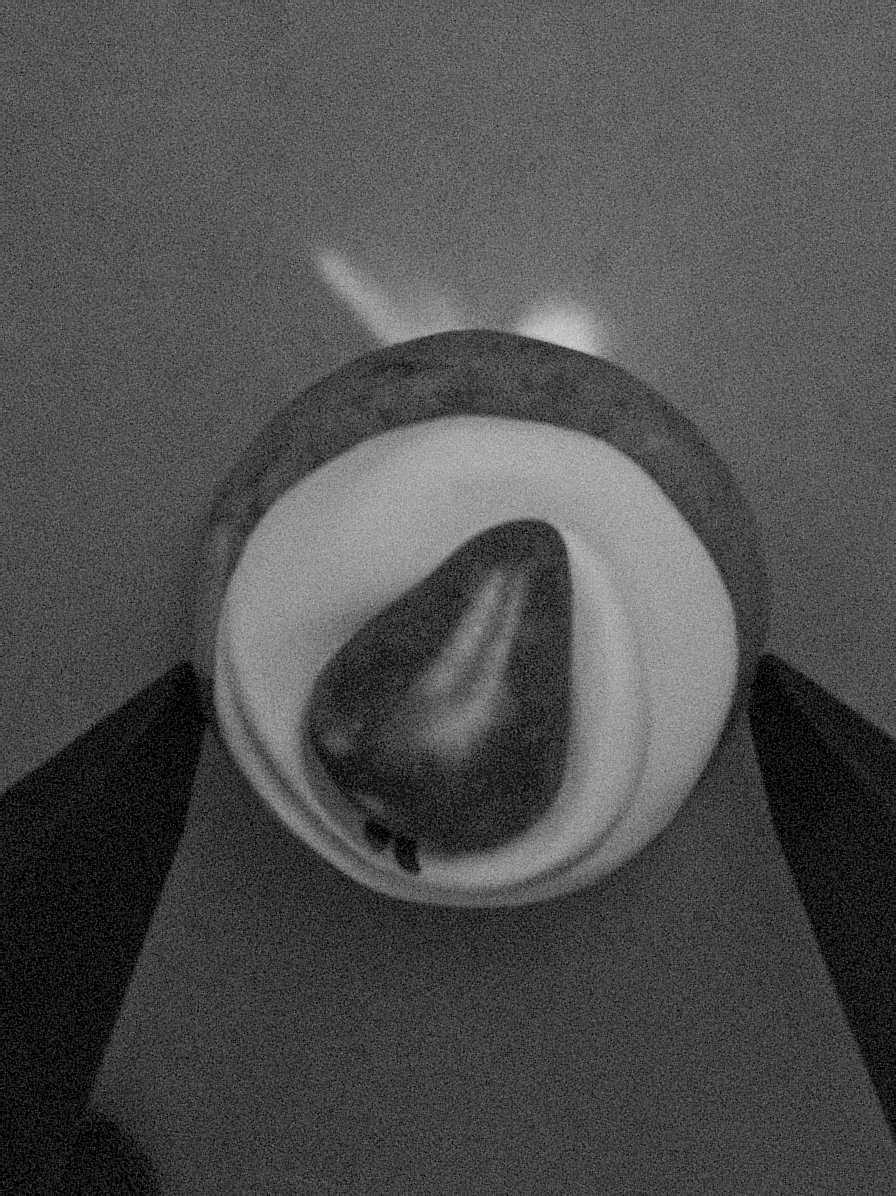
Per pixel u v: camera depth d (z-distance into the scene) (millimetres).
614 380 89
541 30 121
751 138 123
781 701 92
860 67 119
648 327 131
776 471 134
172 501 145
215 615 95
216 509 94
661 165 125
